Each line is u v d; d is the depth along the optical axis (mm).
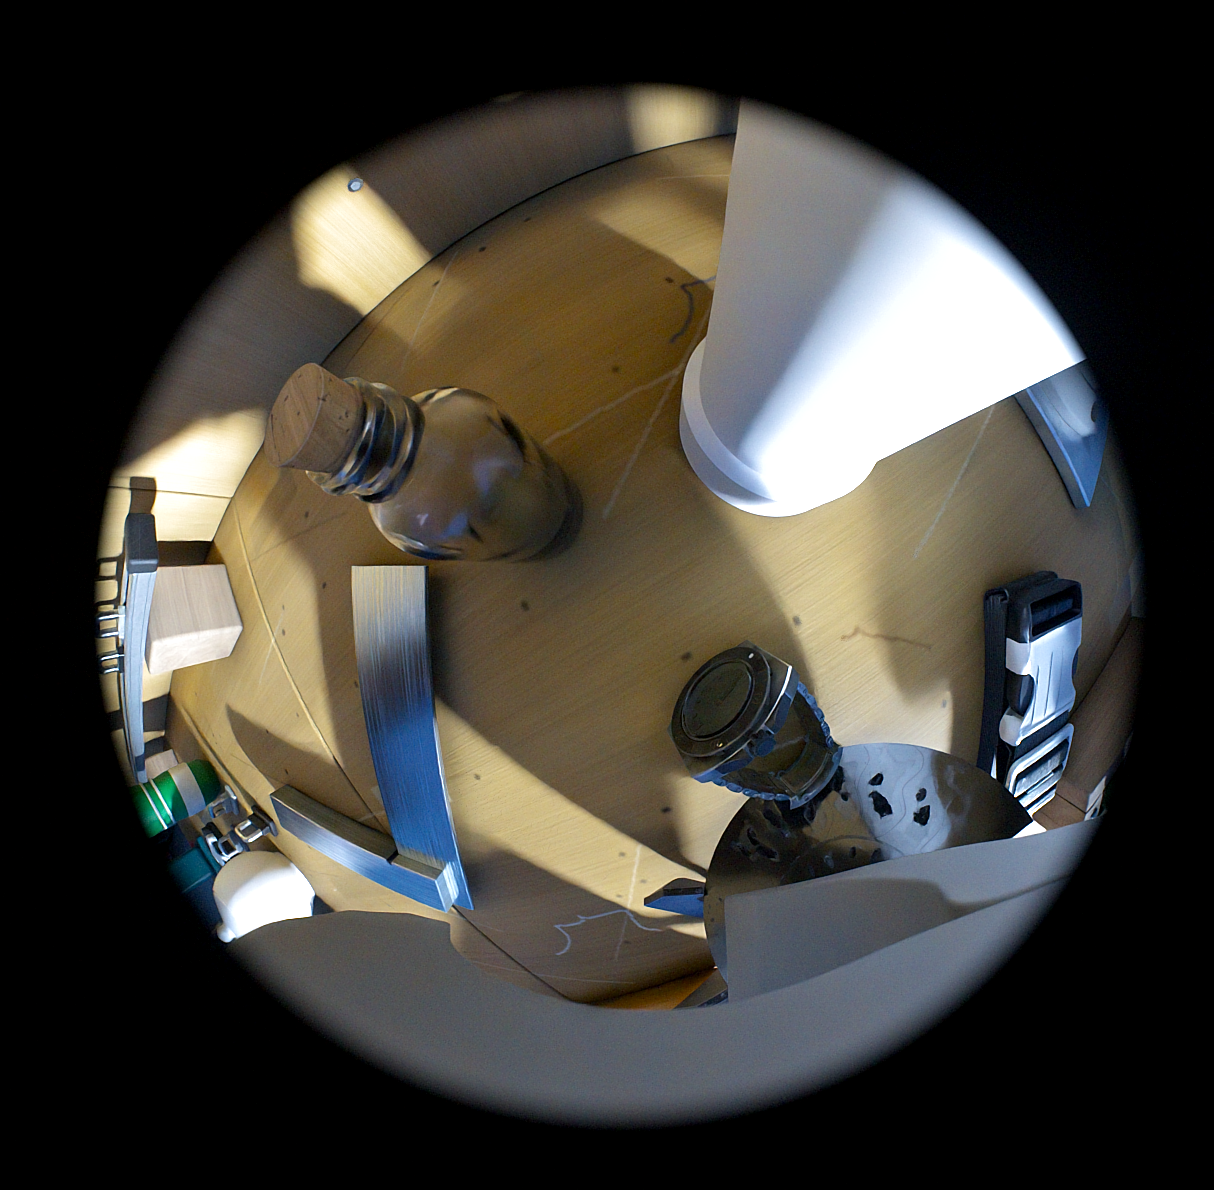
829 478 81
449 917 167
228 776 198
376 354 131
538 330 121
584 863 145
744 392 62
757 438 73
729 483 100
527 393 125
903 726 120
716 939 92
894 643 118
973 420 101
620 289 115
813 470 75
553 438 126
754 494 97
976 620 111
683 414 100
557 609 133
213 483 131
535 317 121
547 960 161
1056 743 81
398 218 84
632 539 127
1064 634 79
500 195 101
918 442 107
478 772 146
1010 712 97
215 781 200
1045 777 82
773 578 122
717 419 83
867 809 98
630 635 130
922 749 99
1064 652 79
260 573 156
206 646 138
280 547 151
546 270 117
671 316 115
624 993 159
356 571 131
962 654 113
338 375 135
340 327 123
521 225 115
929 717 118
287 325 96
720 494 116
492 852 152
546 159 88
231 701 178
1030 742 87
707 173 98
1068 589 82
